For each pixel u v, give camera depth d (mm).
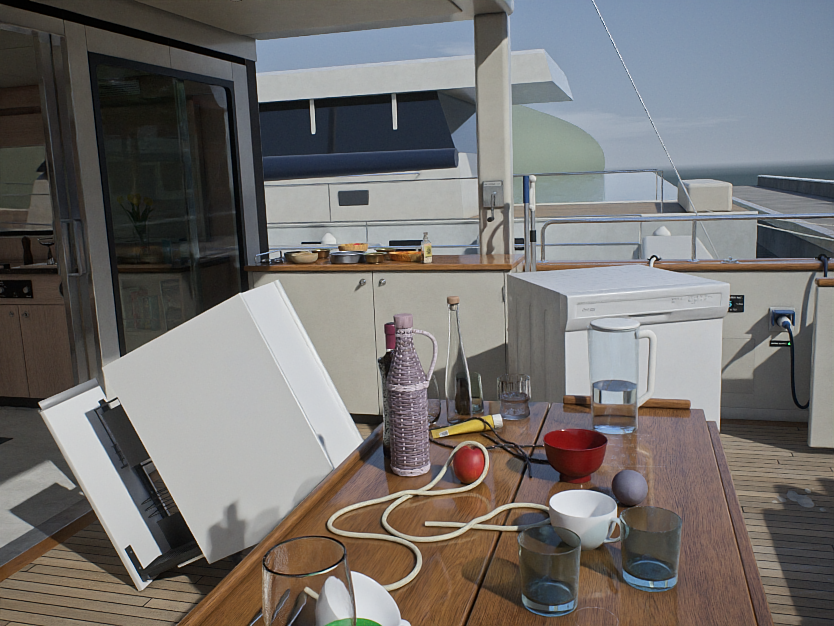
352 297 3944
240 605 1076
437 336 3853
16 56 3631
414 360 1483
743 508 2926
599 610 1017
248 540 2381
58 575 2630
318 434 2328
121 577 2599
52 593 2514
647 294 2667
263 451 2316
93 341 3200
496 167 4094
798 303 3773
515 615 1014
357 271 3912
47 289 4386
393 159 7919
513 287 3147
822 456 3405
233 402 2309
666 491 1380
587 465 1400
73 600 2466
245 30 4100
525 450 1611
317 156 8184
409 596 1073
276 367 2259
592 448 1481
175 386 2341
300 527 1311
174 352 2322
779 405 3880
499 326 3756
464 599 1057
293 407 2270
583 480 1430
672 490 1383
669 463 1508
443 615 1022
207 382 2316
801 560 2530
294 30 4218
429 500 1390
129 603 2435
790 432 3721
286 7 3594
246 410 2304
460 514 1324
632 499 1299
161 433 2380
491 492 1408
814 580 2407
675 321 2735
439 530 1269
